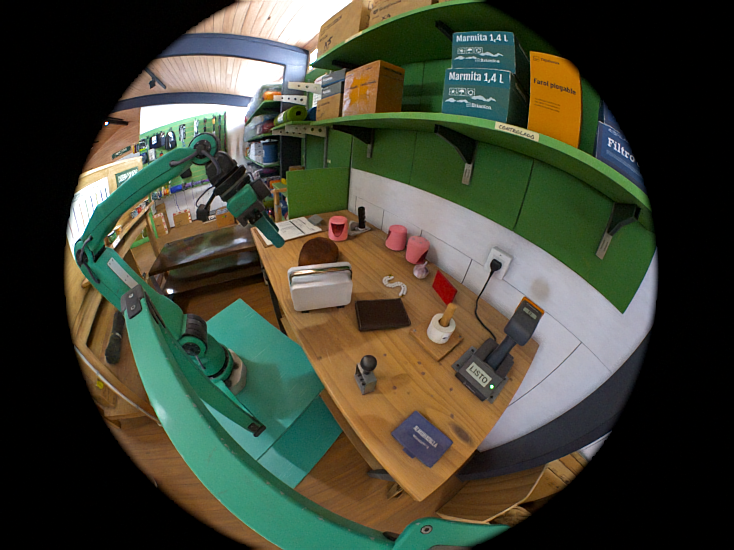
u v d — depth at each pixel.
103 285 0.165
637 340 0.146
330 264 0.518
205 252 1.491
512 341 0.335
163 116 1.647
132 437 0.383
